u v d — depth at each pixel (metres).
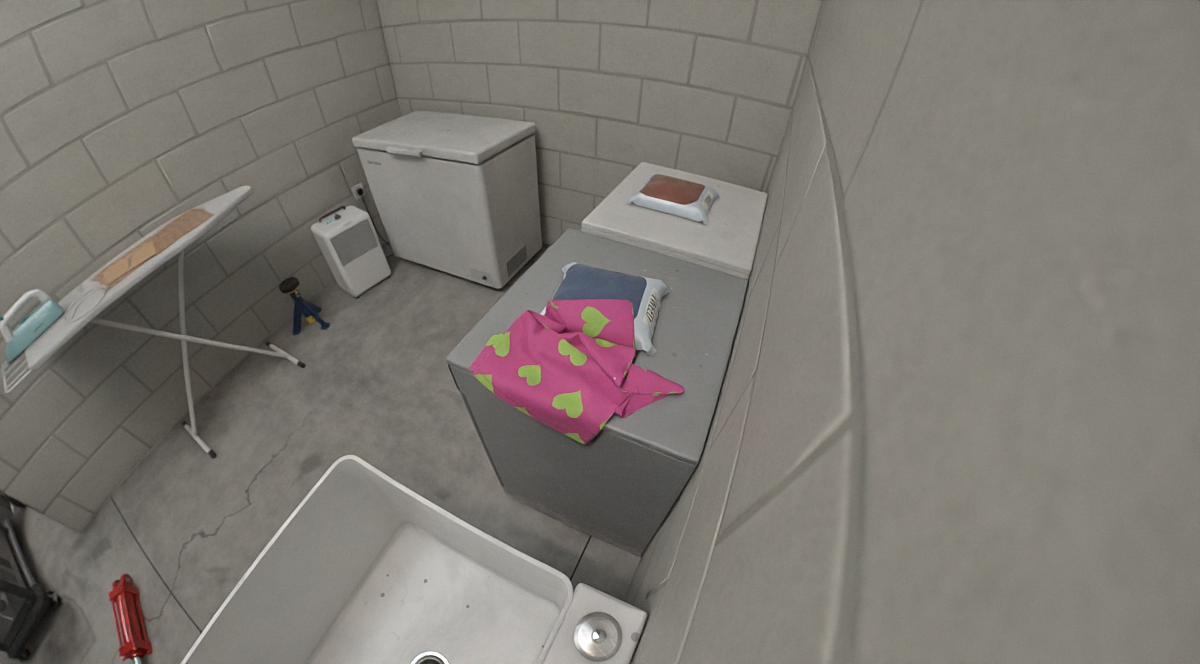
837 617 0.106
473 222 1.894
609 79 1.660
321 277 2.175
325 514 0.618
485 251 2.013
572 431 0.763
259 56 1.325
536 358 0.794
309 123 1.723
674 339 0.869
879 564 0.096
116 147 0.942
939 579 0.070
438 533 0.769
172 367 1.454
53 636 0.745
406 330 2.015
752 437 0.344
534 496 1.276
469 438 1.610
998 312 0.080
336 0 1.511
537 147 2.083
